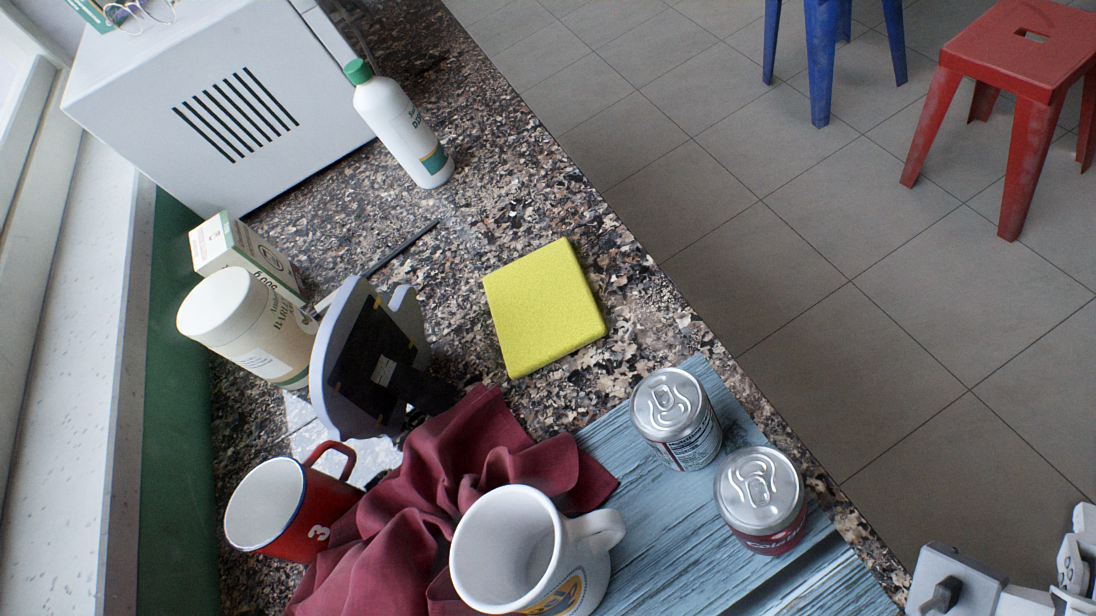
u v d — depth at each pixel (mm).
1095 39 1219
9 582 502
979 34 1316
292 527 523
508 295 696
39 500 548
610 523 442
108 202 851
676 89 2200
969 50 1295
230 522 541
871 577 454
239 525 549
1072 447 1198
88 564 491
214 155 871
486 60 1052
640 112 2178
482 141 913
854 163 1775
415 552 501
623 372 616
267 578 588
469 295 735
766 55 1989
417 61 1120
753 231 1728
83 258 779
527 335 655
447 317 724
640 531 520
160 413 680
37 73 1022
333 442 581
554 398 620
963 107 1790
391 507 568
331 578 481
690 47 2330
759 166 1868
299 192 970
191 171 869
